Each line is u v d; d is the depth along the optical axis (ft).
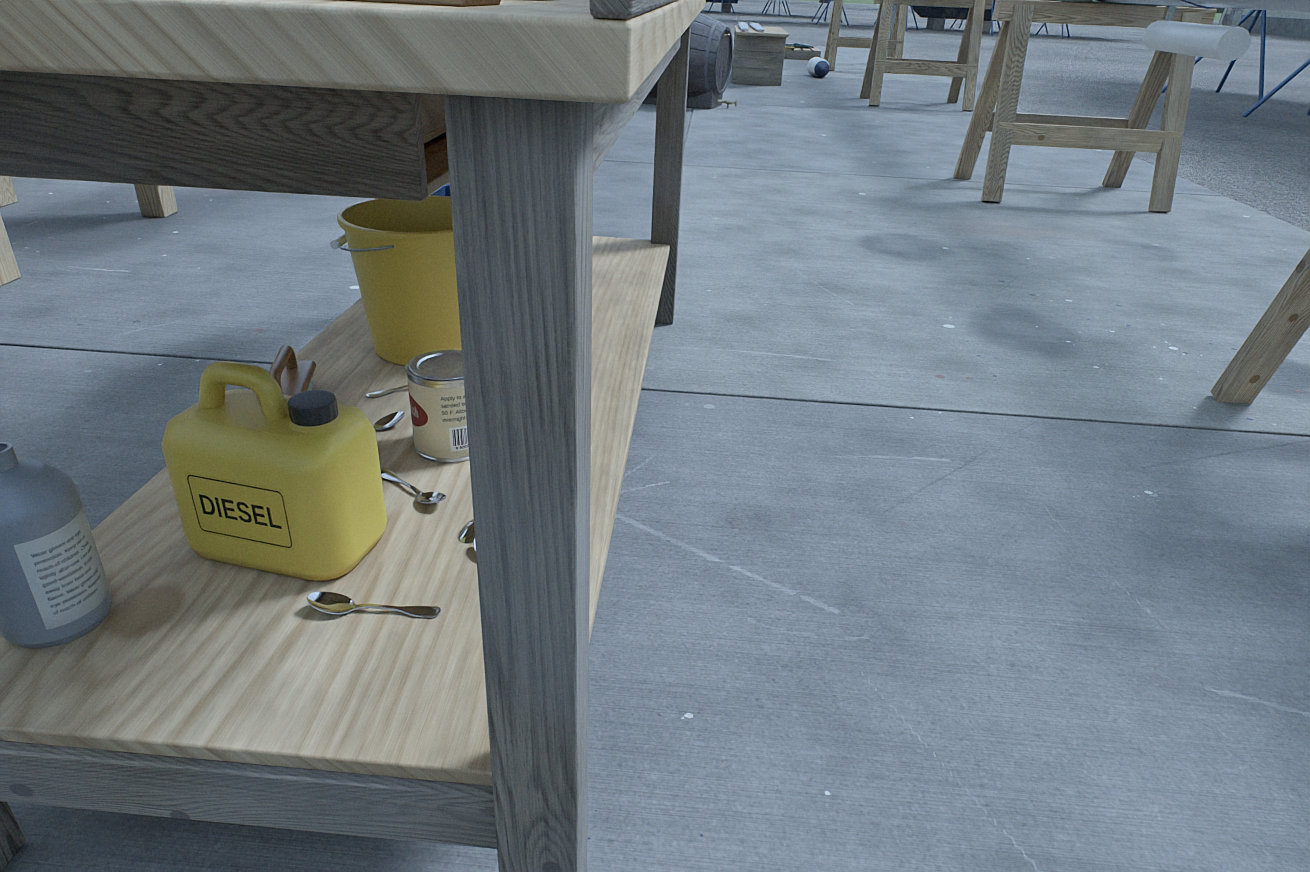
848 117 20.118
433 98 3.070
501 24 1.279
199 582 3.044
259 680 2.642
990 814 3.166
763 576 4.381
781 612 4.136
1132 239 10.920
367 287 4.571
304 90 2.414
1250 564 4.657
